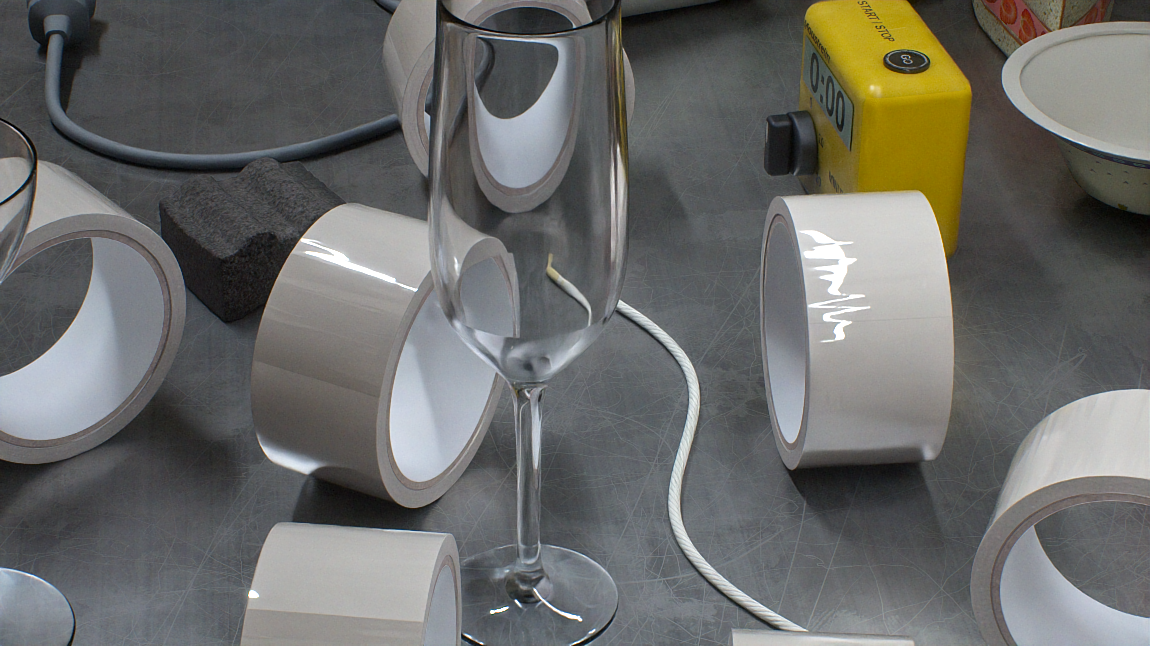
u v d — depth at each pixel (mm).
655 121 1169
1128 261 1073
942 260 900
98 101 1180
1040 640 840
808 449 911
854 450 915
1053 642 844
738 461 953
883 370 895
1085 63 1132
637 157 1142
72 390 968
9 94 1185
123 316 971
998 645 831
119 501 929
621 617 878
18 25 1243
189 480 940
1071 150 1076
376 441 878
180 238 1038
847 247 901
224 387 990
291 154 1132
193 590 888
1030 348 1018
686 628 874
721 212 1103
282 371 886
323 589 734
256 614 730
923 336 894
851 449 914
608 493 936
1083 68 1131
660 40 1236
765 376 978
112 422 957
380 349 872
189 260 1037
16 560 901
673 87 1197
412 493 912
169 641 865
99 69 1206
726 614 880
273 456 913
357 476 895
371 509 927
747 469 949
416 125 1072
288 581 737
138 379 958
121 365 965
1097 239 1087
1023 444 842
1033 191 1120
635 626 874
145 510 925
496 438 964
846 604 885
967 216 1102
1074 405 832
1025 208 1108
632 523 922
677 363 1007
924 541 915
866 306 893
